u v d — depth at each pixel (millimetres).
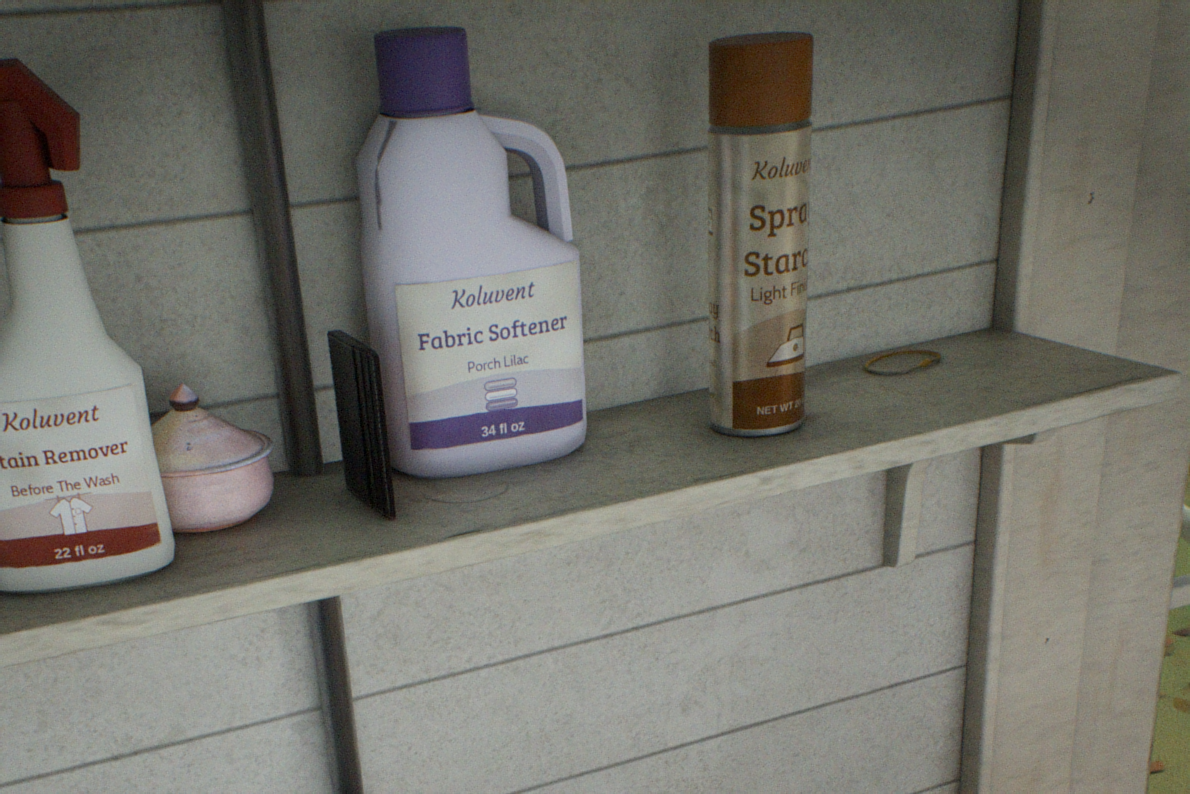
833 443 1188
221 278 1140
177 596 1001
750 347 1183
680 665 1428
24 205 934
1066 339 1452
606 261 1258
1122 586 1622
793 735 1513
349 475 1146
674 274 1287
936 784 1615
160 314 1131
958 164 1362
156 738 1243
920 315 1400
